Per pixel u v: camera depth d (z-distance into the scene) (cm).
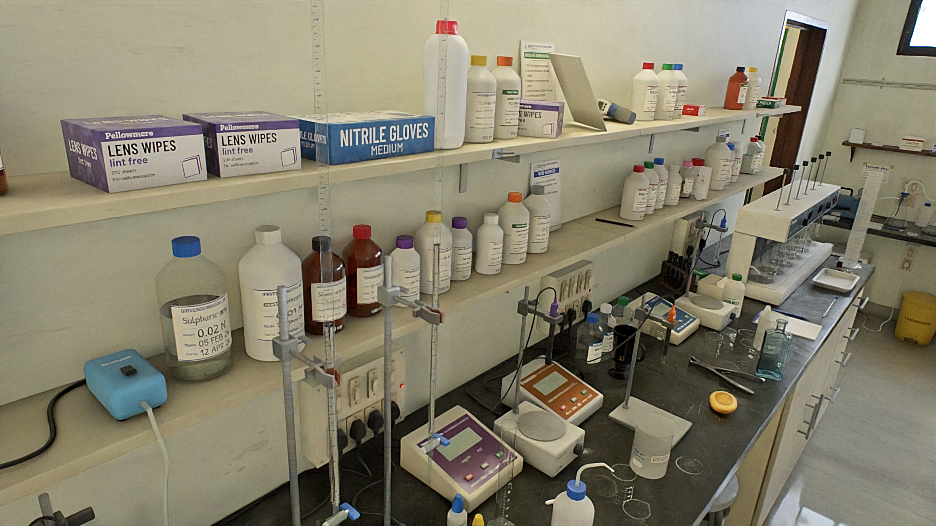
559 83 160.2
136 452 99.4
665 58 210.3
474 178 147.6
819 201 257.5
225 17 91.5
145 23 83.4
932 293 431.6
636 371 179.6
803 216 239.6
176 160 75.8
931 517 253.2
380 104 118.9
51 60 76.4
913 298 409.2
